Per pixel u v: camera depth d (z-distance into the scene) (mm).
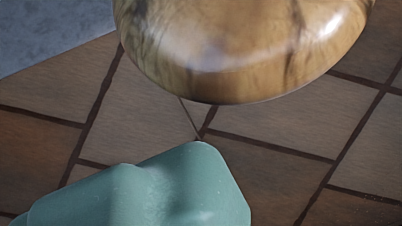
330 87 1451
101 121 1444
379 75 1446
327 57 315
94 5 397
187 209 143
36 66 1369
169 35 319
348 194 1597
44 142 1457
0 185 1502
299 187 1574
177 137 1479
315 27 312
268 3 314
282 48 311
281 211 1604
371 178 1579
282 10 313
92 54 1366
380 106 1485
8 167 1480
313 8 313
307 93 1453
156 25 322
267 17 313
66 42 407
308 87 1446
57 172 1498
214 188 146
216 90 315
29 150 1464
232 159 1520
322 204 1605
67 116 1431
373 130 1514
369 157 1549
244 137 1494
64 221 145
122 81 1402
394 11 1376
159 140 1479
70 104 1418
